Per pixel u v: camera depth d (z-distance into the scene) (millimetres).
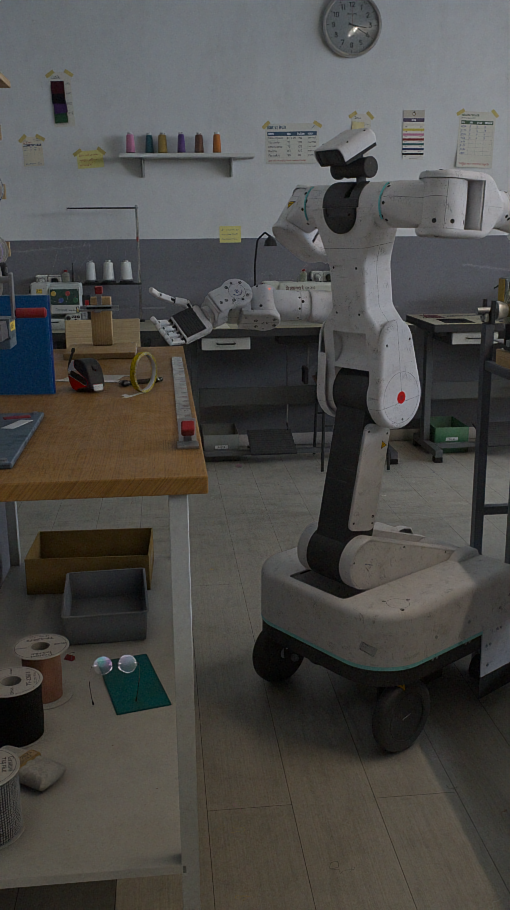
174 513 1330
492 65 4864
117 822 1590
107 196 4815
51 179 4763
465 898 1698
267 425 5228
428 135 4919
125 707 1967
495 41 4834
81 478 1294
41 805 1639
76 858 1500
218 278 4987
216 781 2065
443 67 4838
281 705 2391
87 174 4776
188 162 4817
